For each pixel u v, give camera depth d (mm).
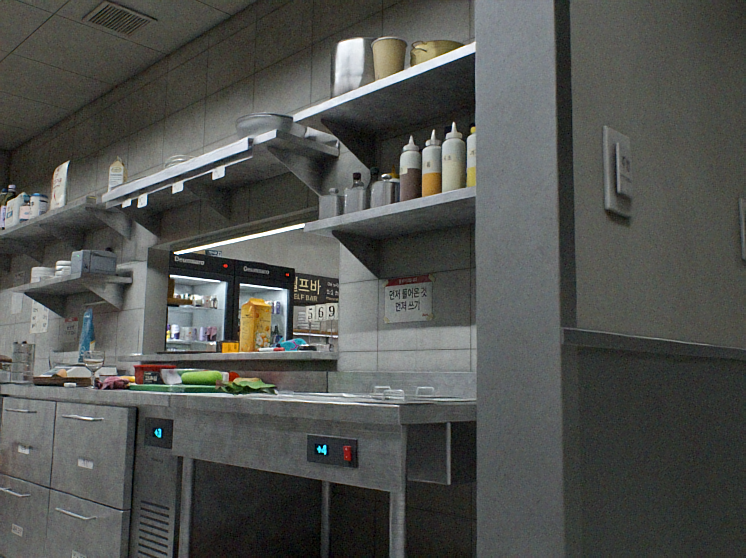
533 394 890
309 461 1687
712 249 1259
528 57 950
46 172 4925
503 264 943
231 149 2661
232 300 6048
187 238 3481
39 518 2773
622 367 984
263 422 1835
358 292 2566
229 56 3370
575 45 968
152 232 3639
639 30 1120
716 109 1334
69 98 4443
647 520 997
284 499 2433
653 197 1103
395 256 2454
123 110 4143
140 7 3330
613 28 1055
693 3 1296
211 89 3456
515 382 910
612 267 989
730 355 1263
